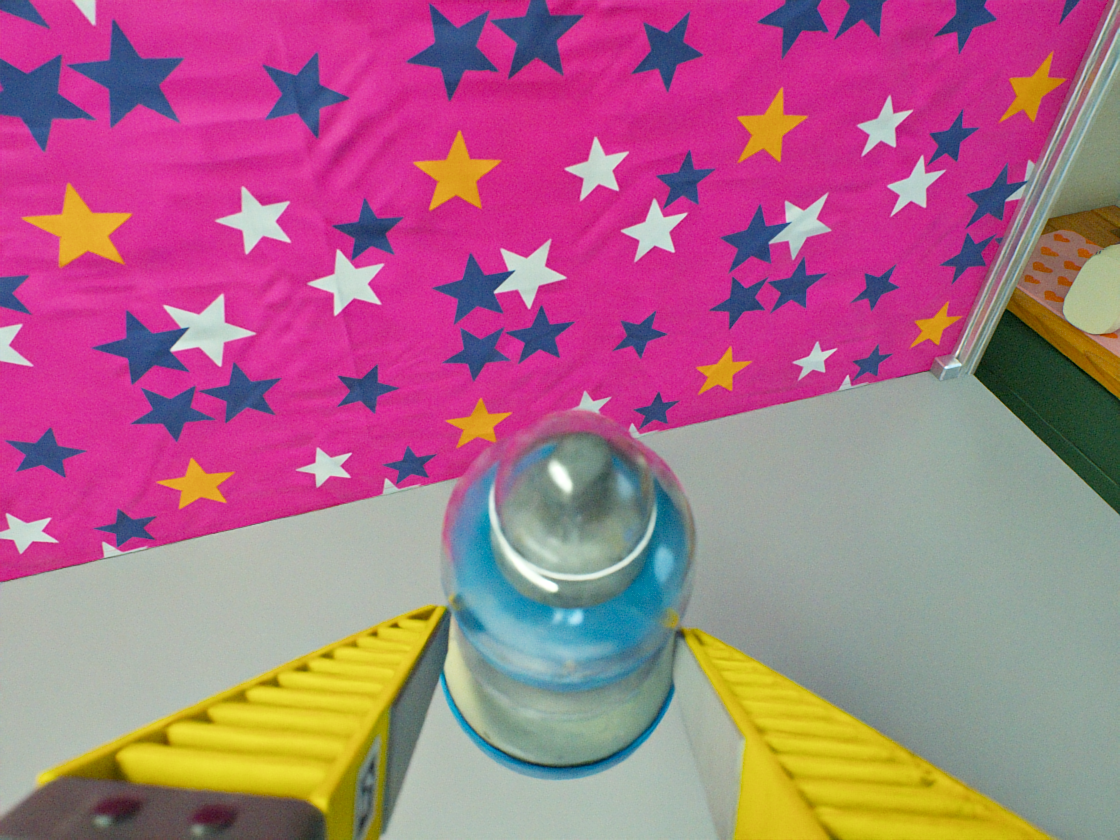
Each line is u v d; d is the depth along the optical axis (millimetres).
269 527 674
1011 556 655
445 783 526
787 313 701
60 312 503
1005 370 1420
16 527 604
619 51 499
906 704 565
